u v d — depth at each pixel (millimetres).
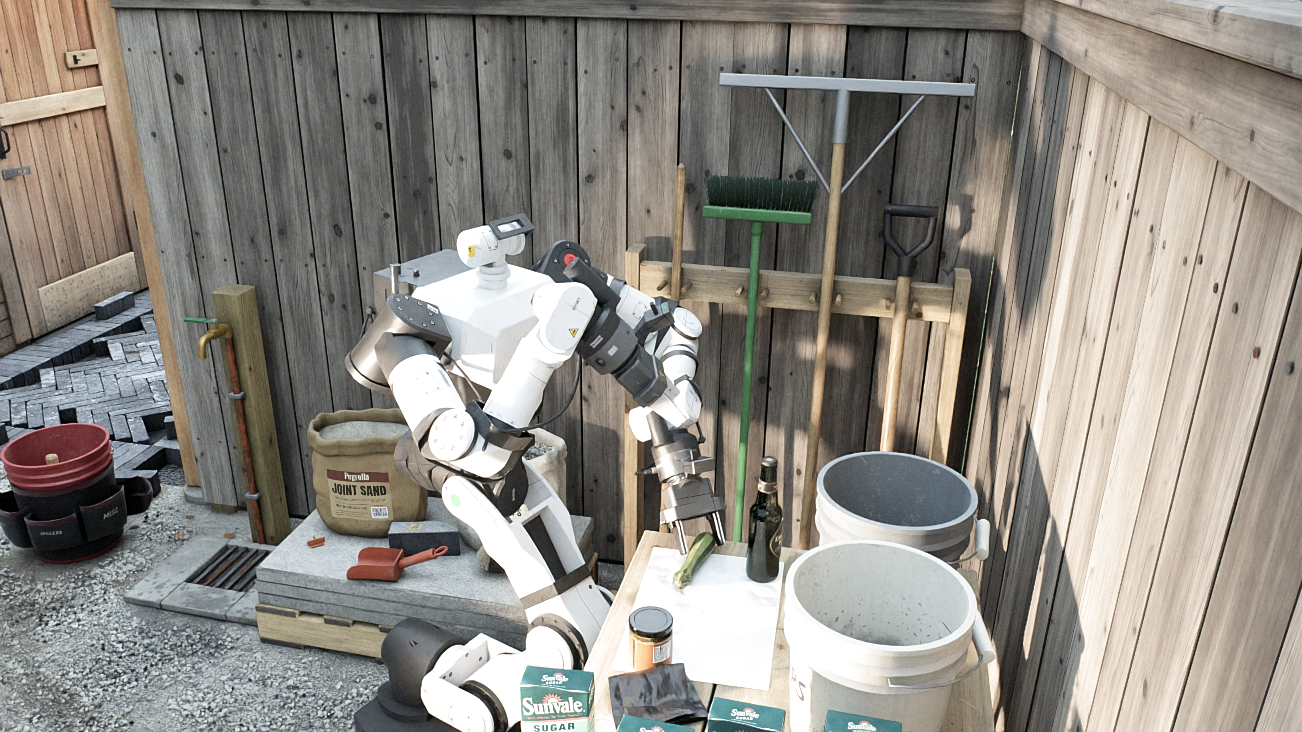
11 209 4671
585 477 3049
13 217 4687
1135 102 1175
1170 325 1014
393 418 2923
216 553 3197
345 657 2778
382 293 1858
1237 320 832
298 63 2753
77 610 2947
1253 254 811
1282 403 729
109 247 5343
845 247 2605
